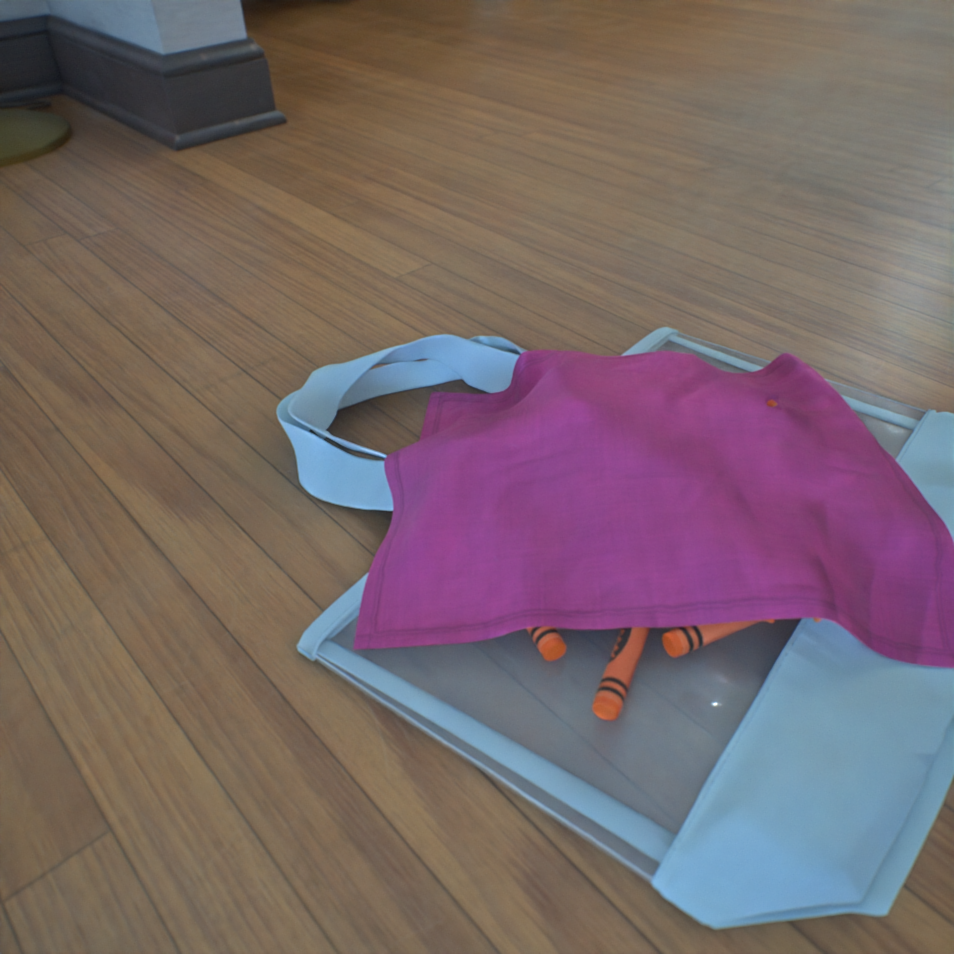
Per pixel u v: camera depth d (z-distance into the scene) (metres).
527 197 1.007
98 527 0.563
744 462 0.508
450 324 0.768
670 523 0.465
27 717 0.446
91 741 0.433
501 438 0.518
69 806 0.405
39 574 0.530
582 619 0.447
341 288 0.832
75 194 1.062
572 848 0.381
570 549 0.477
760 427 0.528
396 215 0.975
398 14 1.911
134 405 0.678
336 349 0.738
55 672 0.469
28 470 0.615
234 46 1.188
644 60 1.511
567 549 0.478
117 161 1.158
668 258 0.863
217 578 0.522
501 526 0.492
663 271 0.840
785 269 0.835
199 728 0.437
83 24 1.312
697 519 0.462
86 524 0.566
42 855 0.386
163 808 0.402
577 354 0.608
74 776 0.417
